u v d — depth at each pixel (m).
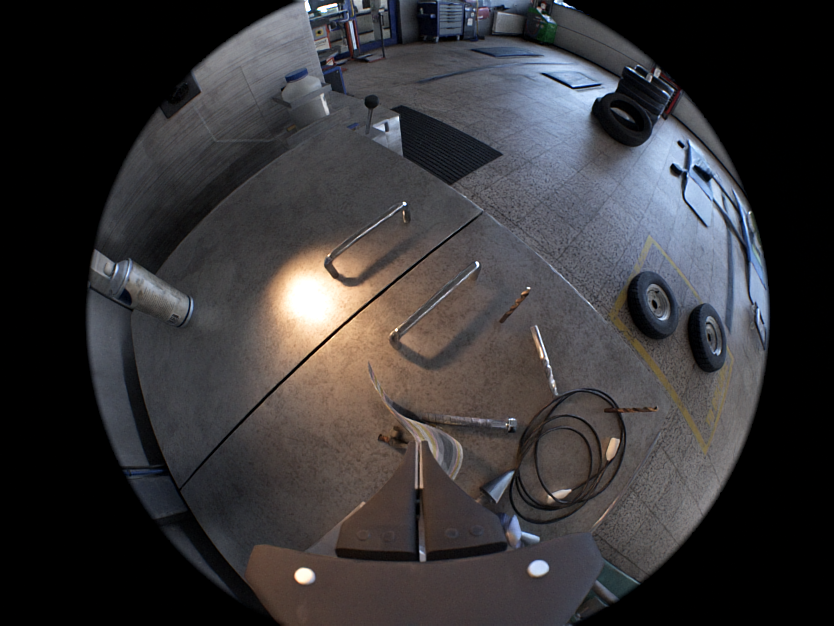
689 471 0.786
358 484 0.259
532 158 1.507
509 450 0.271
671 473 0.809
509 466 0.265
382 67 2.253
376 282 0.343
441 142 1.545
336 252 0.309
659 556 0.590
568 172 1.473
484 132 1.607
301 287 0.343
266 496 0.246
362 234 0.319
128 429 0.238
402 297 0.335
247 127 0.521
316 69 0.511
